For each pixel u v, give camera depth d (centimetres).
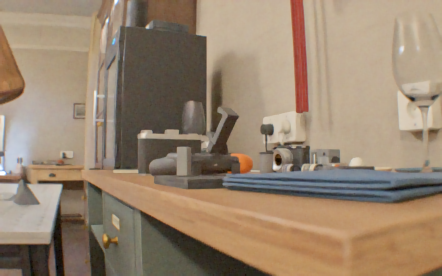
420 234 15.8
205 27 169.0
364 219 16.4
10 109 423.5
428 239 16.1
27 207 88.4
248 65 131.5
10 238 55.5
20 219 68.7
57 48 452.6
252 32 129.1
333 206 22.0
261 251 19.2
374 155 78.5
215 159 64.9
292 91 107.4
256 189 34.1
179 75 126.8
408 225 15.3
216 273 58.8
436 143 63.4
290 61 108.3
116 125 116.4
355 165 56.7
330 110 92.3
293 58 106.9
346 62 86.7
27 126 433.3
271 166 81.9
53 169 401.9
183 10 176.9
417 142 67.6
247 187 36.3
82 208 460.7
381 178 22.5
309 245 15.6
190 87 128.4
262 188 32.6
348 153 86.2
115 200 72.4
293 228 16.7
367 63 80.3
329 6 91.6
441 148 62.3
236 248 21.7
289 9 108.3
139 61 120.6
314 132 98.1
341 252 13.7
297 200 26.3
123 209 65.8
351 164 57.2
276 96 115.1
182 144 81.9
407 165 69.9
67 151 452.6
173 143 80.9
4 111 419.8
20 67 430.5
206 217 25.9
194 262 57.2
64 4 414.6
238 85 138.3
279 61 113.6
